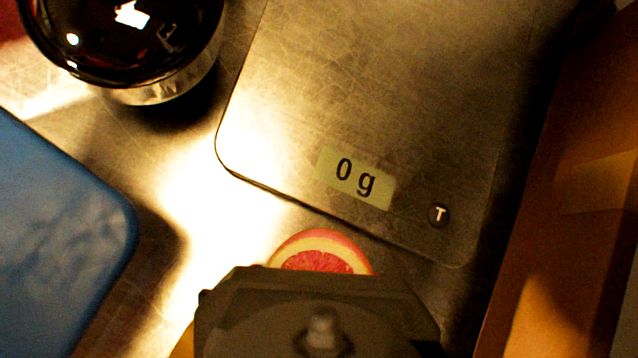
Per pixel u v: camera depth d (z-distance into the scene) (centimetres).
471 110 28.1
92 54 19.4
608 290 27.0
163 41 19.9
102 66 19.7
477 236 26.9
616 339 20.2
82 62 19.7
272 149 25.7
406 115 27.3
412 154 27.0
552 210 35.0
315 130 26.3
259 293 16.4
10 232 17.0
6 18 26.6
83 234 17.4
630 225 27.8
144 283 25.7
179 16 20.0
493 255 29.2
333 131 26.4
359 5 27.9
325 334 8.3
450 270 28.6
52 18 19.2
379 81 27.4
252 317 10.9
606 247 27.9
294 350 8.3
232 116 25.6
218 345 10.7
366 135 26.7
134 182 26.4
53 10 19.1
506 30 29.3
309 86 26.6
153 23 19.6
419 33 28.3
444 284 28.4
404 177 26.7
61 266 17.1
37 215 17.2
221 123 25.5
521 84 31.4
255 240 27.0
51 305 16.8
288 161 25.8
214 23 21.3
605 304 26.8
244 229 27.0
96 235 17.4
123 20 19.2
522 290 34.5
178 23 20.1
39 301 16.8
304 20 27.2
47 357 16.6
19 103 26.0
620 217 27.9
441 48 28.4
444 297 28.3
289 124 26.1
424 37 28.3
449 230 26.7
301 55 26.8
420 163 27.0
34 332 16.6
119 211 17.7
